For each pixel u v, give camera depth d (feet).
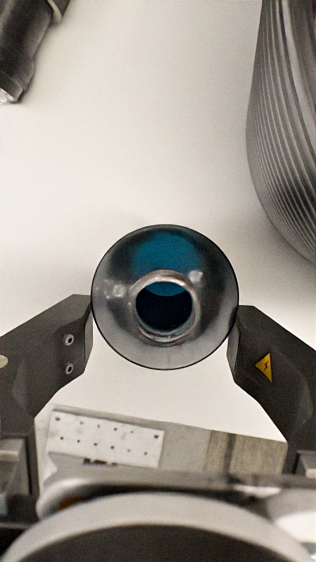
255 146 0.721
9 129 1.007
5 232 1.044
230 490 0.186
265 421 1.096
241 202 1.016
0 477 0.235
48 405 2.071
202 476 0.191
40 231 1.041
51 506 0.192
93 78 0.984
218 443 3.726
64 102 0.994
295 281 1.040
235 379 0.463
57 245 1.044
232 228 1.026
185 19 0.960
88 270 1.051
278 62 0.368
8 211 1.036
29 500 0.240
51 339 0.395
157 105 0.989
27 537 0.172
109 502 0.166
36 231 1.041
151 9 0.959
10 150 1.014
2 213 1.037
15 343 0.369
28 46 0.864
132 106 0.991
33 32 0.855
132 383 1.091
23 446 0.257
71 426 2.049
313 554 0.183
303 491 0.183
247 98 0.981
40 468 2.122
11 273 1.058
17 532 0.226
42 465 2.119
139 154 1.007
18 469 0.245
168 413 1.101
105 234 1.037
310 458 0.257
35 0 0.820
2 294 1.067
